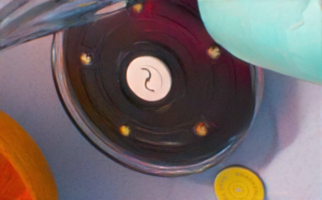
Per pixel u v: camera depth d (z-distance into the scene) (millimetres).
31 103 341
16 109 347
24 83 338
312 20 66
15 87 341
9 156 288
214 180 318
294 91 284
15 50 331
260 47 75
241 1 74
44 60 327
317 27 66
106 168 340
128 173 336
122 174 338
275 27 71
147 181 334
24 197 358
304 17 67
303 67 71
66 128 339
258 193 310
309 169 296
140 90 298
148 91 296
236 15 75
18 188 359
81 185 351
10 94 344
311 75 72
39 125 345
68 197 359
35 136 350
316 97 281
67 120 337
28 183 291
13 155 290
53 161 352
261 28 73
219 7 77
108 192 346
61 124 340
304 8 67
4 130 296
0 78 343
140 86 296
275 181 305
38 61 329
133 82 297
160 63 288
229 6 76
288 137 294
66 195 359
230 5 75
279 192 307
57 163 352
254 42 75
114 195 346
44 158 318
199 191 324
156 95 296
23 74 336
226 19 77
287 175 302
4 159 354
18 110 347
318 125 286
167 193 332
